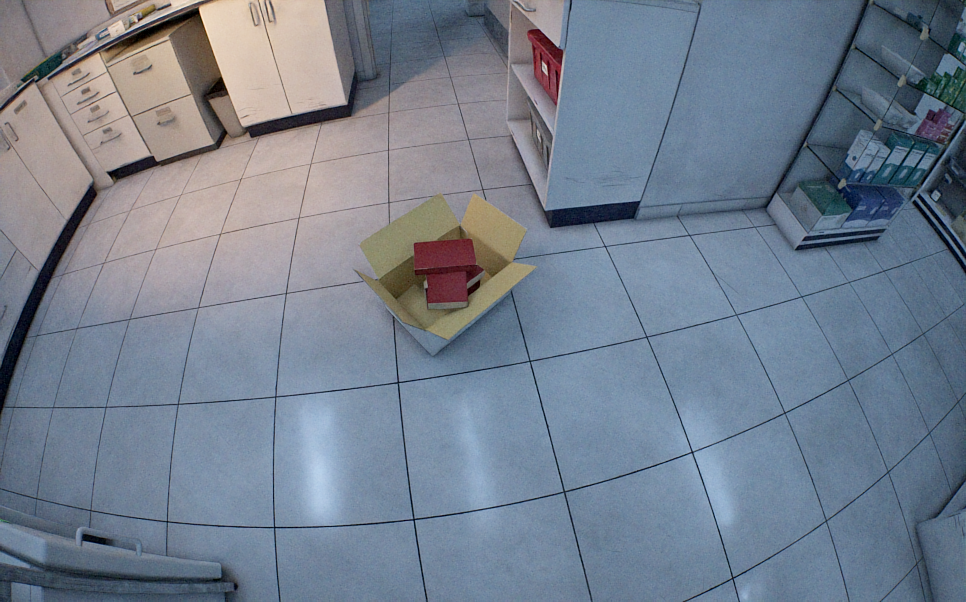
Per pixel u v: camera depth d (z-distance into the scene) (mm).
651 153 1304
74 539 529
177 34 1419
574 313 1295
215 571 704
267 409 1069
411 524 895
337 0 1781
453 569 826
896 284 1373
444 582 804
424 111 2099
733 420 1047
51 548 283
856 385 1075
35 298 1241
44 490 746
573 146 1231
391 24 3238
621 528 882
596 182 1378
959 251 1472
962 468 763
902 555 653
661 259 1442
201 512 849
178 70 1506
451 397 1119
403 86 2317
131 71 1390
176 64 1477
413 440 1038
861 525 766
